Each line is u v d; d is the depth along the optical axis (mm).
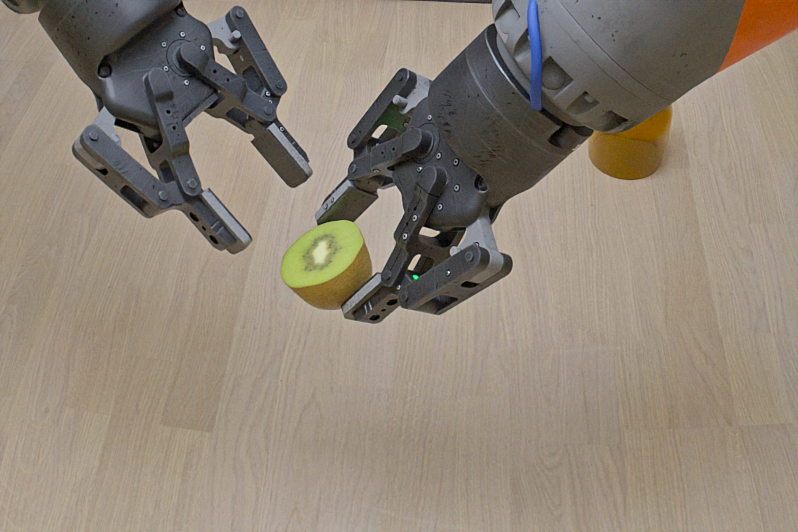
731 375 683
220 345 642
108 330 629
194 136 826
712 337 713
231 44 467
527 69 386
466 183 423
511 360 674
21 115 809
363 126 485
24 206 713
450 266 410
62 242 690
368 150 486
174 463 549
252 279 700
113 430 557
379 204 790
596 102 388
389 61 957
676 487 597
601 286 745
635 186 847
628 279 754
